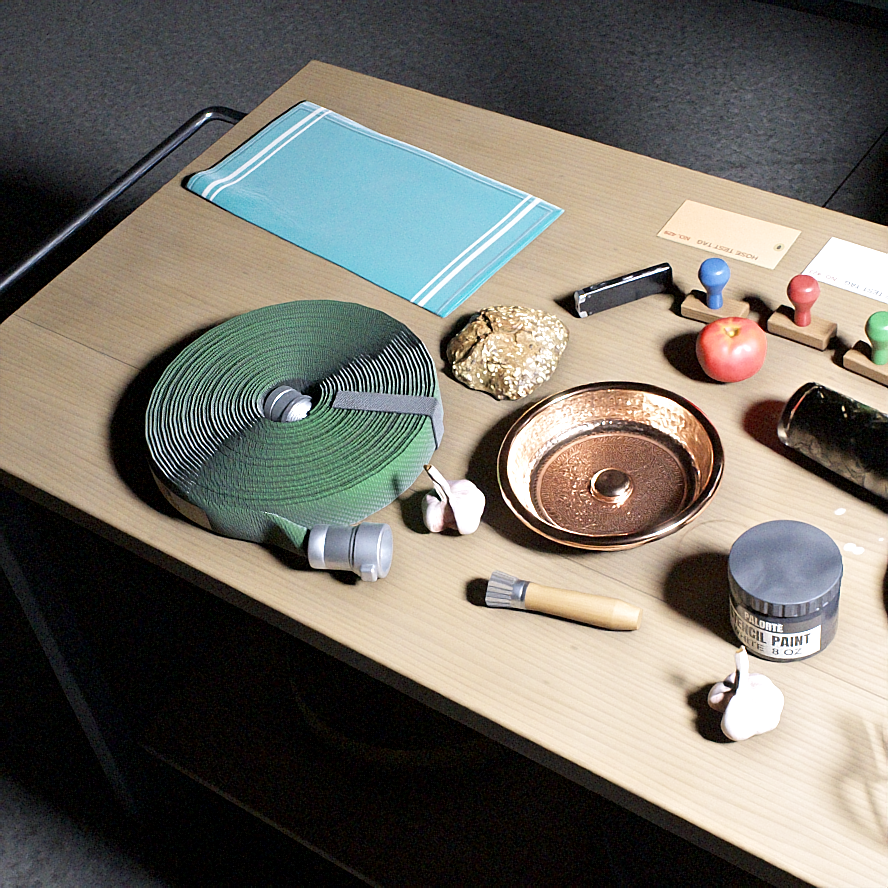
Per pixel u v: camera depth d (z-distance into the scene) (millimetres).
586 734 1310
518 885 1919
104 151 3413
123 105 3523
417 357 1578
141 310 1759
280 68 3531
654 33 3411
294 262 1777
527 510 1427
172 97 3516
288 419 1561
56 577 1910
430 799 2016
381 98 1967
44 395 1688
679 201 1751
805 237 1681
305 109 1968
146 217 1873
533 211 1770
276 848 2210
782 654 1318
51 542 2664
